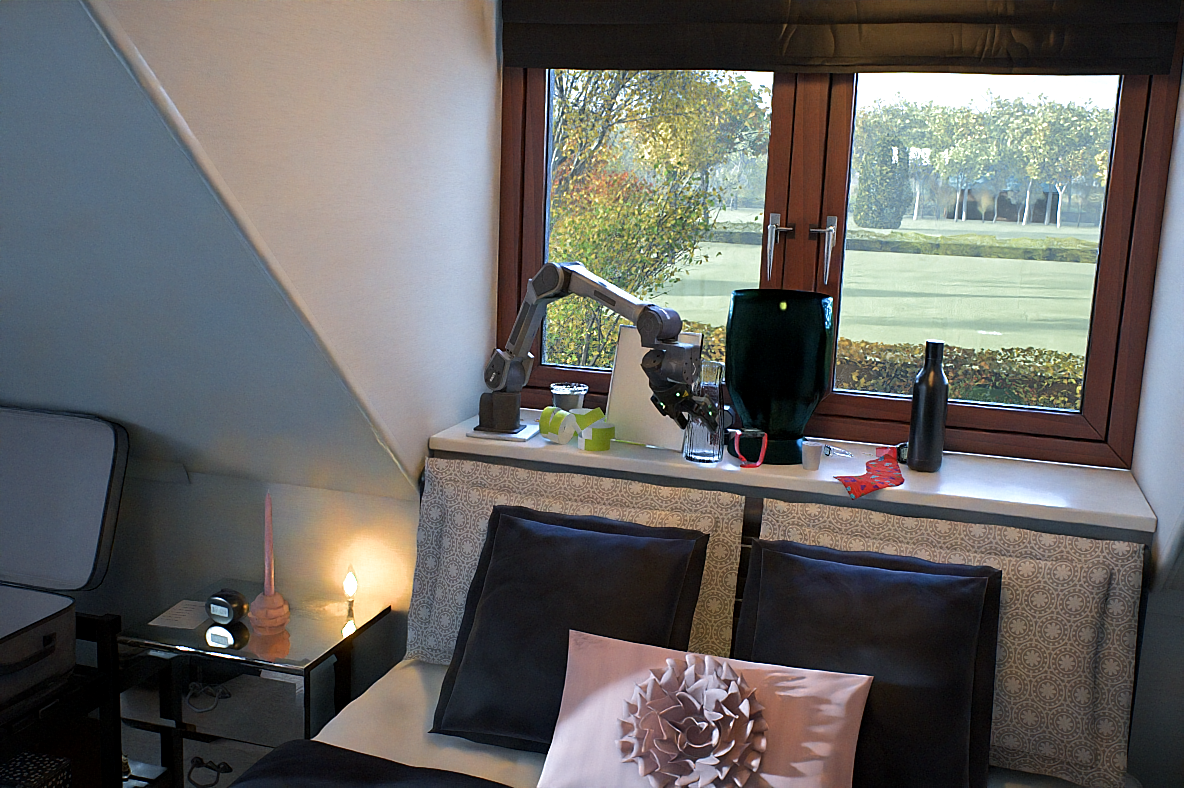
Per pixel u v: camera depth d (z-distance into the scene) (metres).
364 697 2.332
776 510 2.290
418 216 2.443
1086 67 2.371
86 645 3.008
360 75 2.162
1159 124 2.409
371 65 2.198
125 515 2.906
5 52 1.638
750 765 1.829
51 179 1.883
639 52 2.618
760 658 2.048
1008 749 2.111
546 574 2.181
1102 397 2.536
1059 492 2.323
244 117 1.832
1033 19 2.365
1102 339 2.517
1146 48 2.321
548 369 2.902
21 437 2.746
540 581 2.174
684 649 2.128
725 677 1.911
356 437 2.446
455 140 2.584
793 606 2.067
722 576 2.296
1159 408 2.268
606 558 2.184
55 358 2.455
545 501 2.378
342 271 2.164
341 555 2.742
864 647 1.990
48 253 2.087
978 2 2.387
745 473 2.387
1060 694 2.038
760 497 2.421
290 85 1.946
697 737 1.882
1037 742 2.046
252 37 1.833
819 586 2.080
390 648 2.743
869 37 2.468
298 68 1.964
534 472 2.415
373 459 2.520
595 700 1.958
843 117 2.600
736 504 2.299
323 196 2.076
